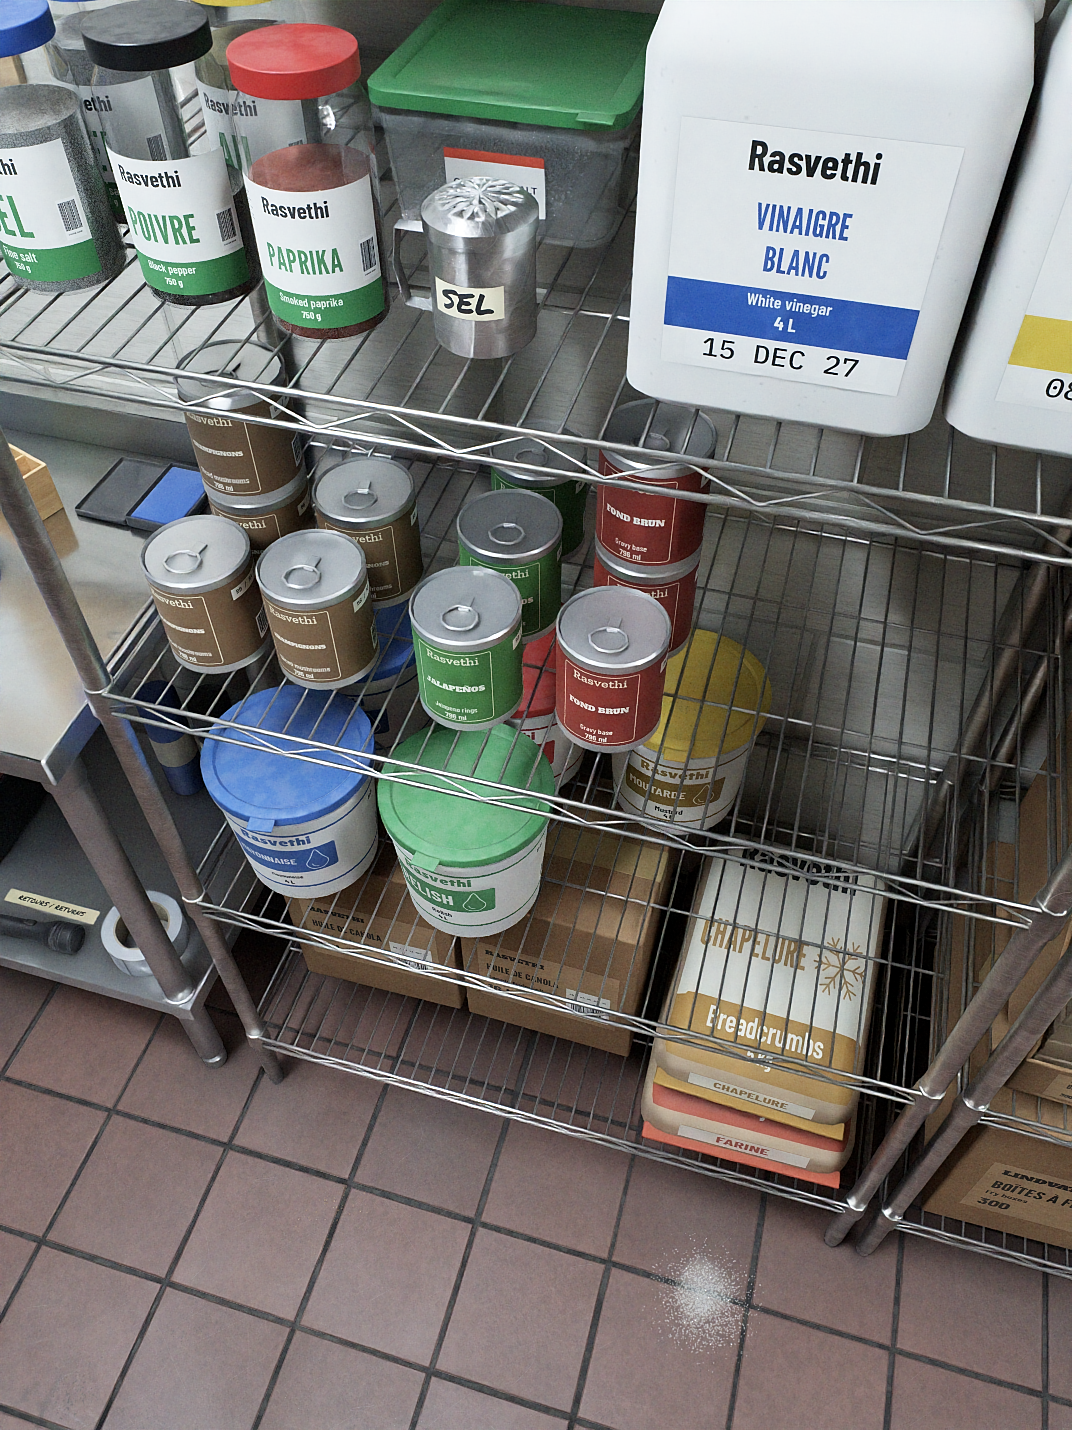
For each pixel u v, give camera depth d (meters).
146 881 1.752
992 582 1.251
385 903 1.486
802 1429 1.482
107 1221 1.656
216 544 1.037
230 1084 1.789
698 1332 1.557
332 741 1.277
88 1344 1.552
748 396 0.683
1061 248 0.580
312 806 1.215
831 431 1.169
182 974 1.585
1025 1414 1.492
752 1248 1.627
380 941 1.573
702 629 1.429
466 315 0.725
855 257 0.602
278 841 1.250
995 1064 1.118
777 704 1.493
